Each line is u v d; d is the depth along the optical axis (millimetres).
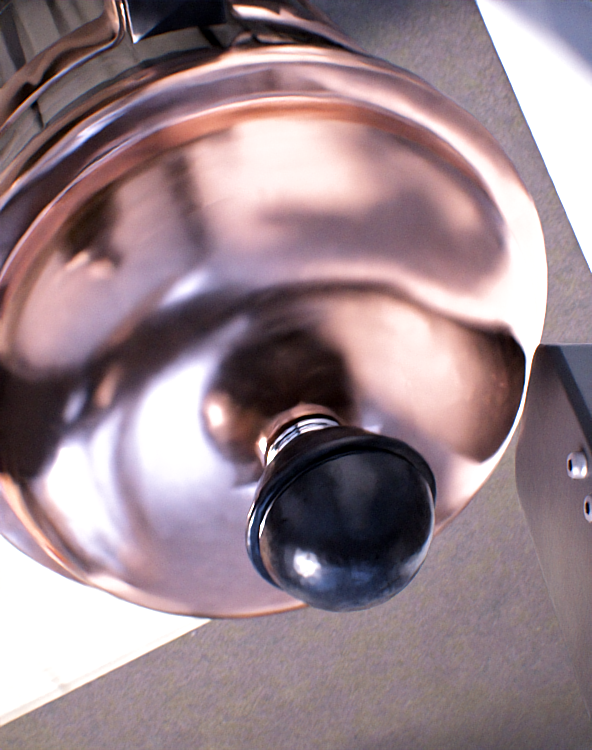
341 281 110
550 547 121
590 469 107
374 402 119
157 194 106
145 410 110
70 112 112
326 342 113
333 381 116
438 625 385
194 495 118
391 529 103
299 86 114
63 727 364
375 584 104
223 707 379
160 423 112
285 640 369
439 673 401
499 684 414
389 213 110
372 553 102
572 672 422
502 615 392
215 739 388
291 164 108
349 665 385
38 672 343
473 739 429
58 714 360
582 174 260
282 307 109
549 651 411
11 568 316
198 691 371
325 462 105
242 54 112
